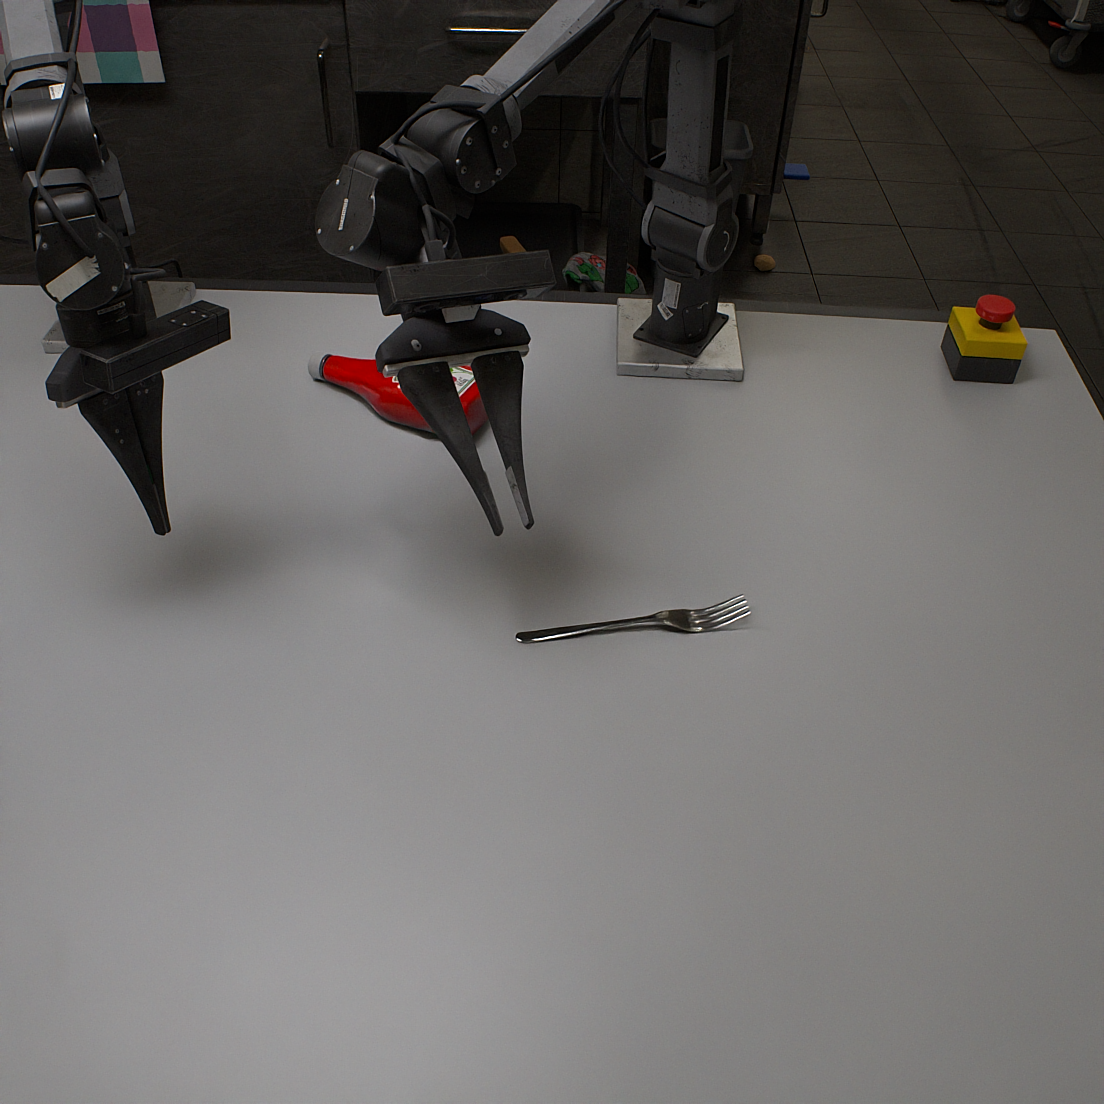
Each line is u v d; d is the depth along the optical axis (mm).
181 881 698
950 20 4312
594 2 782
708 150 983
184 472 1003
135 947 663
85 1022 627
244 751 774
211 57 1720
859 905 692
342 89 1754
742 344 1175
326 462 1016
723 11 875
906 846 724
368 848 719
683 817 740
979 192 3087
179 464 1012
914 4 4461
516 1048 623
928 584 909
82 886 693
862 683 829
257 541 936
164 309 1185
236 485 990
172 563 914
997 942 673
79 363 758
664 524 959
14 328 1186
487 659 842
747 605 864
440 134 742
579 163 2408
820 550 937
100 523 950
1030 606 891
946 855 719
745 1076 612
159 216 1928
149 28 1637
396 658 841
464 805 745
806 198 3021
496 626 867
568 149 2386
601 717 802
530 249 2262
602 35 799
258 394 1095
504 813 741
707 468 1017
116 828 725
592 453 1031
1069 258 2805
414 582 902
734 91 2507
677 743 786
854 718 804
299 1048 620
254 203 1906
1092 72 3913
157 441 840
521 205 2373
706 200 1012
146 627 861
